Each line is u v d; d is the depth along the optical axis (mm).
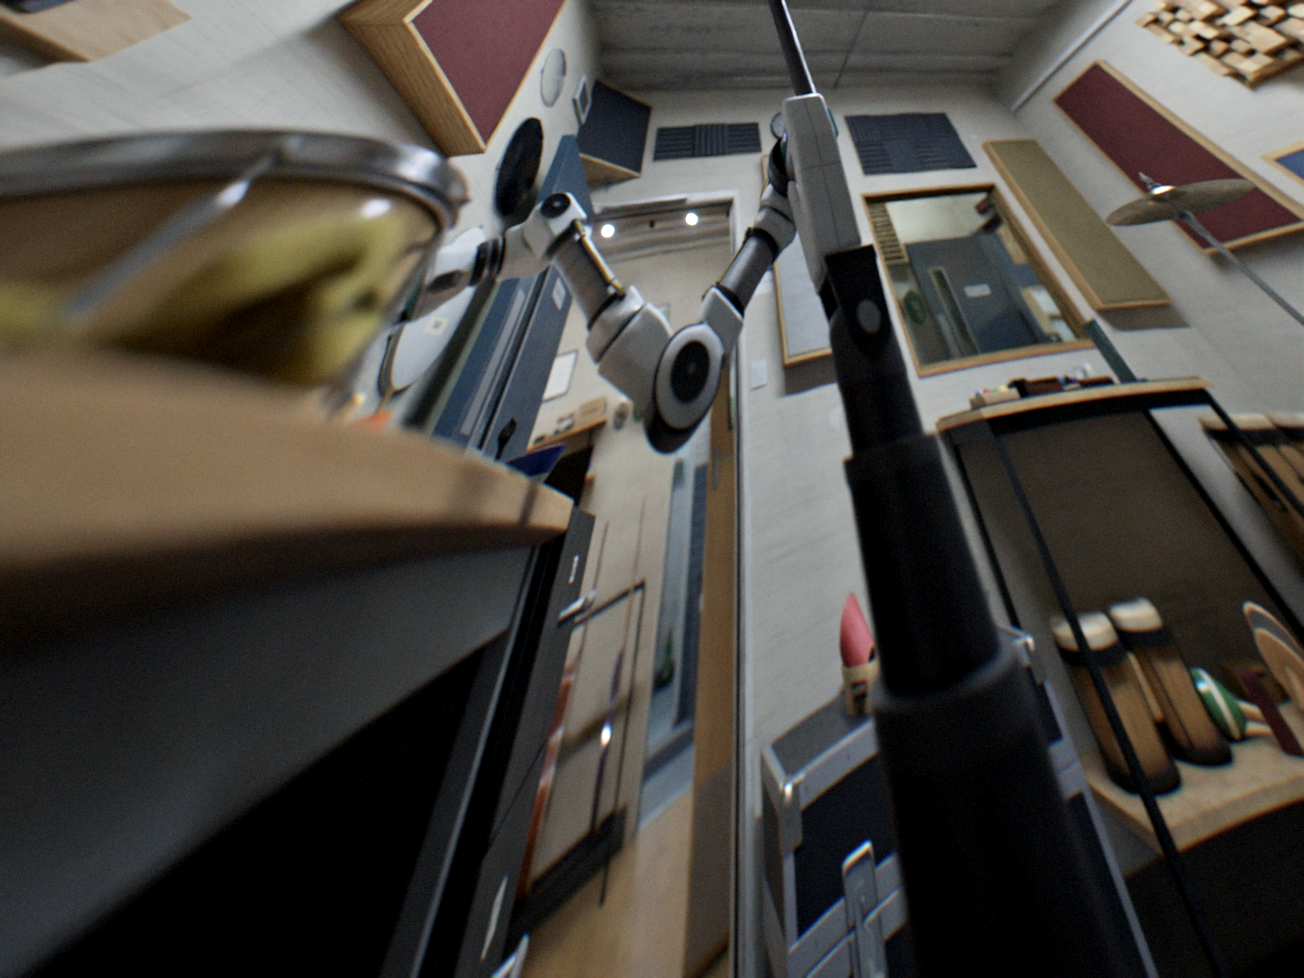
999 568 1852
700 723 2683
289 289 201
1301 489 2104
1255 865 1745
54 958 591
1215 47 2615
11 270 279
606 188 2670
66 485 131
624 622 3982
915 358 2294
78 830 205
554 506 603
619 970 2741
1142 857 1678
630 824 3620
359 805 616
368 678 343
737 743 1604
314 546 225
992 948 334
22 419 121
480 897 621
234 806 267
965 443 2115
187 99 693
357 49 921
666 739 4674
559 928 3304
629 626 3975
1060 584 1598
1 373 117
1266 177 2526
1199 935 1377
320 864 603
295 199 331
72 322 262
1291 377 2540
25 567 132
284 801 618
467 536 385
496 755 635
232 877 602
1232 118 2630
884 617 404
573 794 3641
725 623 2846
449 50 1060
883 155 3310
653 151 2949
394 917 592
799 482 1899
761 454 1928
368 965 583
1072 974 334
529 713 688
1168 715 1639
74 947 592
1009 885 341
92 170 305
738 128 3213
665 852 3267
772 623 1692
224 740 248
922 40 3754
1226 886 1706
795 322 2224
